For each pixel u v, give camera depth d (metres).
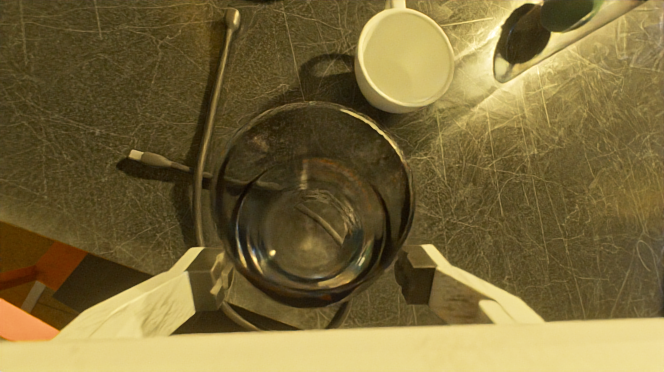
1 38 0.216
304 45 0.264
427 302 0.088
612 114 0.332
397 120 0.276
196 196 0.221
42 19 0.223
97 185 0.219
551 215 0.301
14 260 0.802
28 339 0.223
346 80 0.269
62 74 0.222
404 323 0.257
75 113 0.221
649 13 0.363
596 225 0.311
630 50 0.349
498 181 0.292
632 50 0.350
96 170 0.220
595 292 0.302
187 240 0.228
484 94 0.299
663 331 0.050
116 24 0.233
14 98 0.214
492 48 0.307
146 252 0.221
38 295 0.803
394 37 0.246
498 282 0.280
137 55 0.234
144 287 0.069
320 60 0.266
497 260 0.282
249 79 0.251
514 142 0.301
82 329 0.055
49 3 0.225
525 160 0.301
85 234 0.214
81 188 0.216
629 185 0.327
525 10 0.322
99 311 0.060
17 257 0.804
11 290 0.794
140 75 0.233
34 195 0.210
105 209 0.218
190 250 0.089
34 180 0.211
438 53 0.236
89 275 0.624
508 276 0.283
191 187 0.232
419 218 0.270
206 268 0.079
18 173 0.209
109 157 0.222
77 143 0.219
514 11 0.319
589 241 0.307
